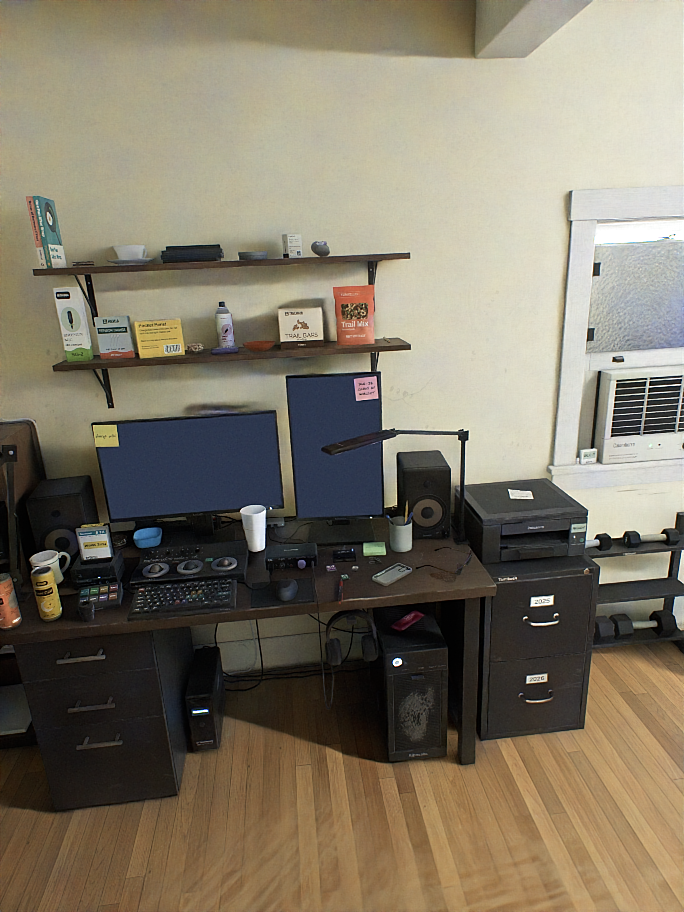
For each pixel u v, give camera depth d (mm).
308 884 1716
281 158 2027
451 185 2113
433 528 2115
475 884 1696
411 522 2036
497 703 2145
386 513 2358
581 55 2030
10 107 1898
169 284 2113
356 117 2013
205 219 2060
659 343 2413
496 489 2251
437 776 2050
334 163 2049
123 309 2122
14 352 2128
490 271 2222
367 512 2158
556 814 1894
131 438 1998
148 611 1726
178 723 2086
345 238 2129
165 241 2068
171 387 2226
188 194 2030
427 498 2077
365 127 2025
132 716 1885
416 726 2058
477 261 2205
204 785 2060
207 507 2106
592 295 2321
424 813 1917
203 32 1892
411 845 1815
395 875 1730
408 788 2010
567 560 2063
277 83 1957
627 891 1661
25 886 1755
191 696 2126
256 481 2096
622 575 2715
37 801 2033
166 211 2039
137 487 2055
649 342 2407
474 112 2048
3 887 1756
